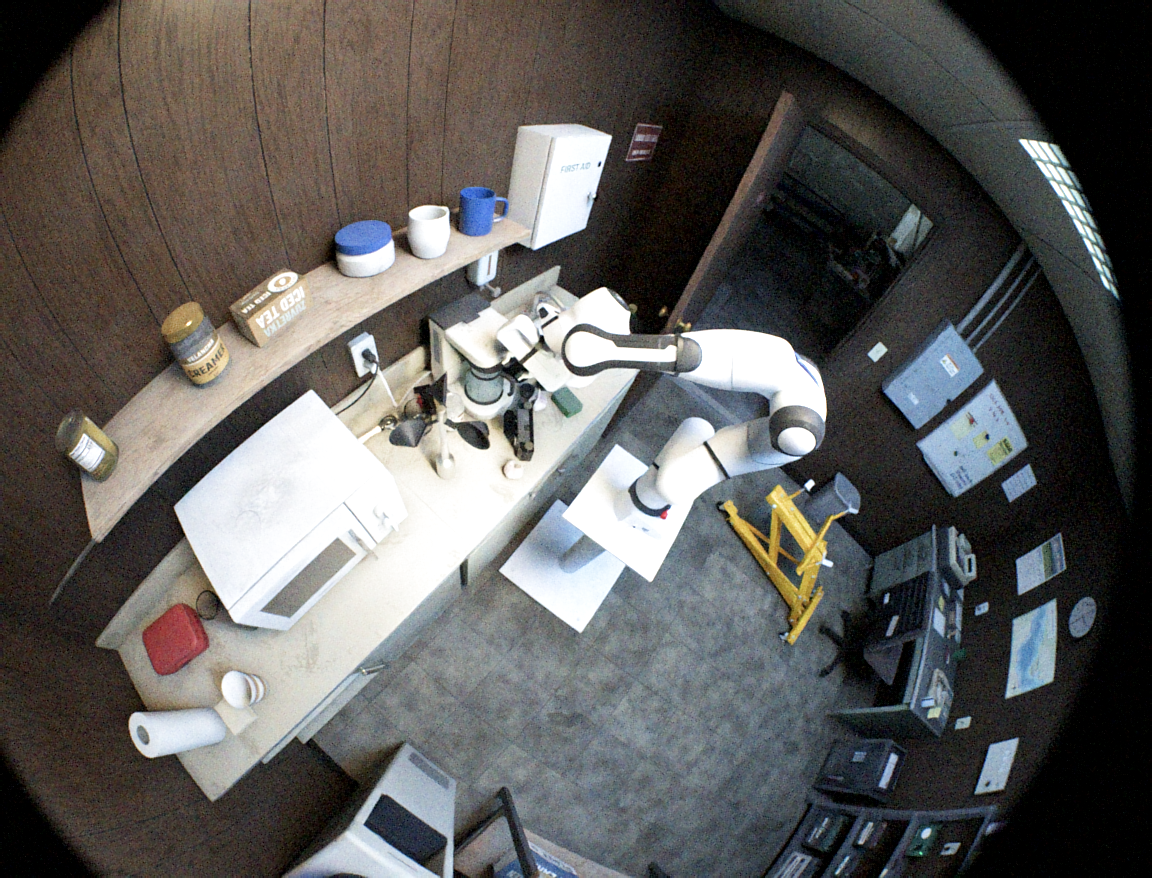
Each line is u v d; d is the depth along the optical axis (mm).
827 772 1176
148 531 567
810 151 6327
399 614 807
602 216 1467
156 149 213
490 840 931
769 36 704
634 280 2302
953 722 675
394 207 681
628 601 1775
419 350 1103
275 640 704
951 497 1355
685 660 1637
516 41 505
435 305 1046
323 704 932
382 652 1016
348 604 794
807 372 535
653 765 1327
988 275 641
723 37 851
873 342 1413
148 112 157
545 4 437
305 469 687
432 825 702
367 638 761
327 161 479
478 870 833
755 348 519
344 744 1199
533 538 1868
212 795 412
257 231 469
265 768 734
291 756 927
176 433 407
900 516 1763
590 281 1890
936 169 587
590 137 798
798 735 1400
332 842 418
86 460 289
